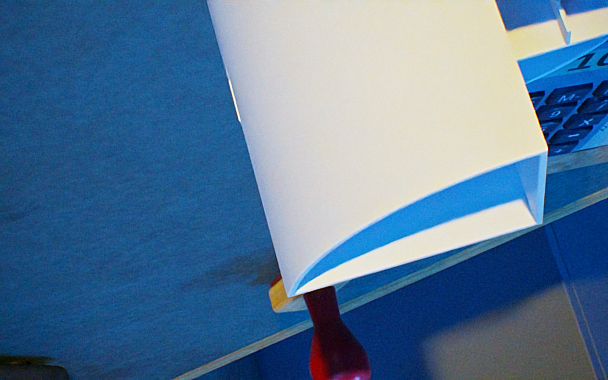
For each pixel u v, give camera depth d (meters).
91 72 0.446
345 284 0.763
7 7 0.395
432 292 1.443
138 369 0.820
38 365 0.736
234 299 0.734
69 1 0.401
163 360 0.816
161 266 0.650
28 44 0.418
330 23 0.315
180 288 0.691
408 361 1.445
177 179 0.553
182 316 0.739
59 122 0.475
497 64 0.294
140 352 0.785
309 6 0.320
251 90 0.342
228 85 0.482
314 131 0.316
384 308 1.474
